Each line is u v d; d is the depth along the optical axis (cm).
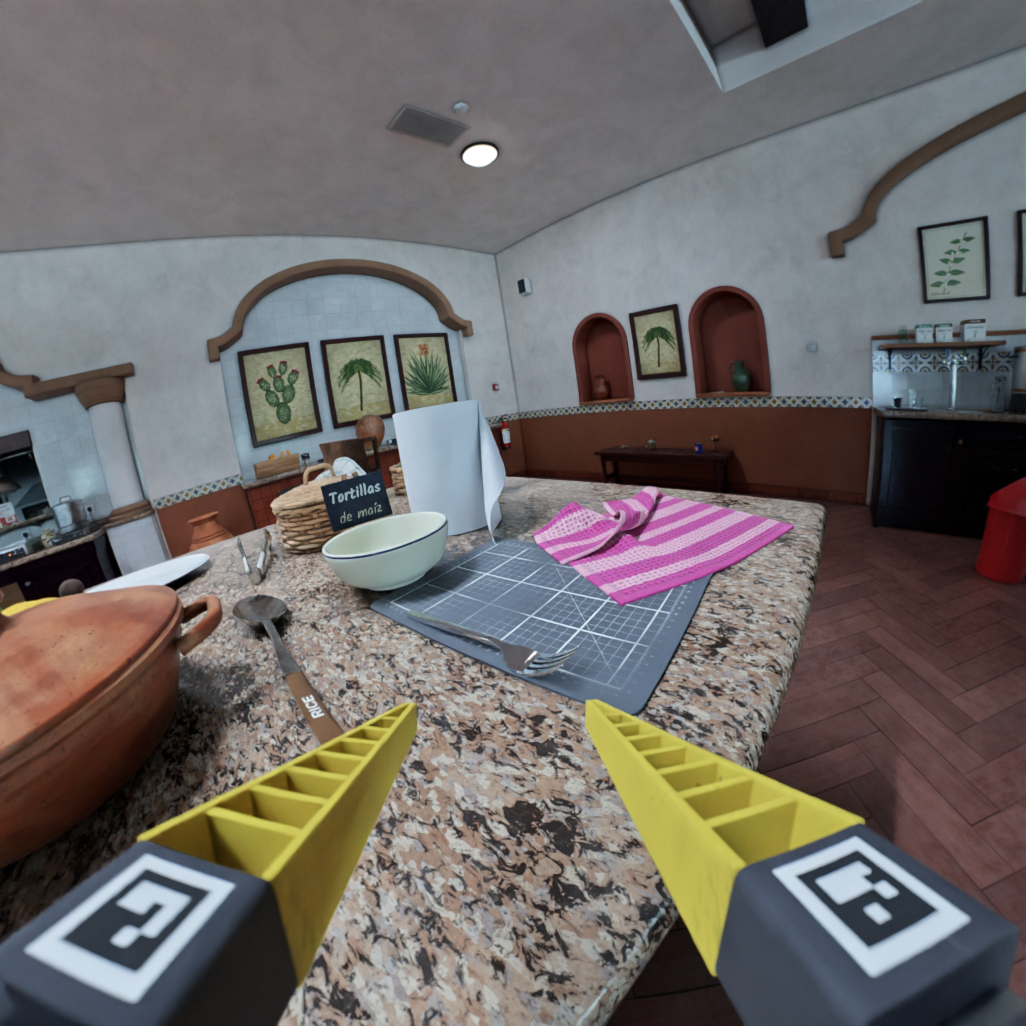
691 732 17.6
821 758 79.4
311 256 328.6
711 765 6.8
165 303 241.1
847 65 114.5
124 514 235.3
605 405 449.8
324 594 43.2
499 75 156.0
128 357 228.5
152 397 251.2
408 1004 6.9
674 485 411.4
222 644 32.7
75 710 11.1
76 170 116.1
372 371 413.2
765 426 313.3
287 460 323.3
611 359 444.7
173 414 268.0
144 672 16.4
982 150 103.3
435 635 31.7
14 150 84.1
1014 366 127.7
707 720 18.1
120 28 64.1
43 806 9.1
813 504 46.5
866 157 157.1
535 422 547.2
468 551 51.3
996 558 113.7
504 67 149.3
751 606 27.6
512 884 11.3
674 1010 35.9
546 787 16.2
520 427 572.1
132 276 213.6
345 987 7.2
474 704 23.2
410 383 449.3
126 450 239.3
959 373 166.6
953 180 123.4
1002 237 115.7
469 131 212.0
